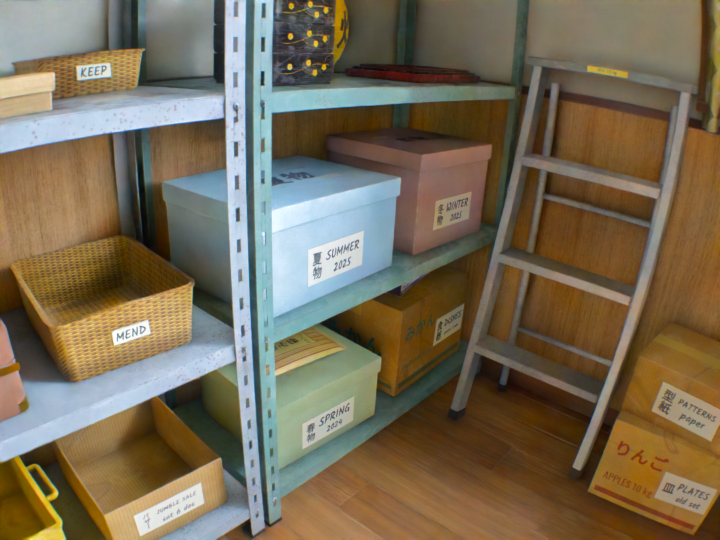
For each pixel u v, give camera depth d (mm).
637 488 1127
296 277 991
